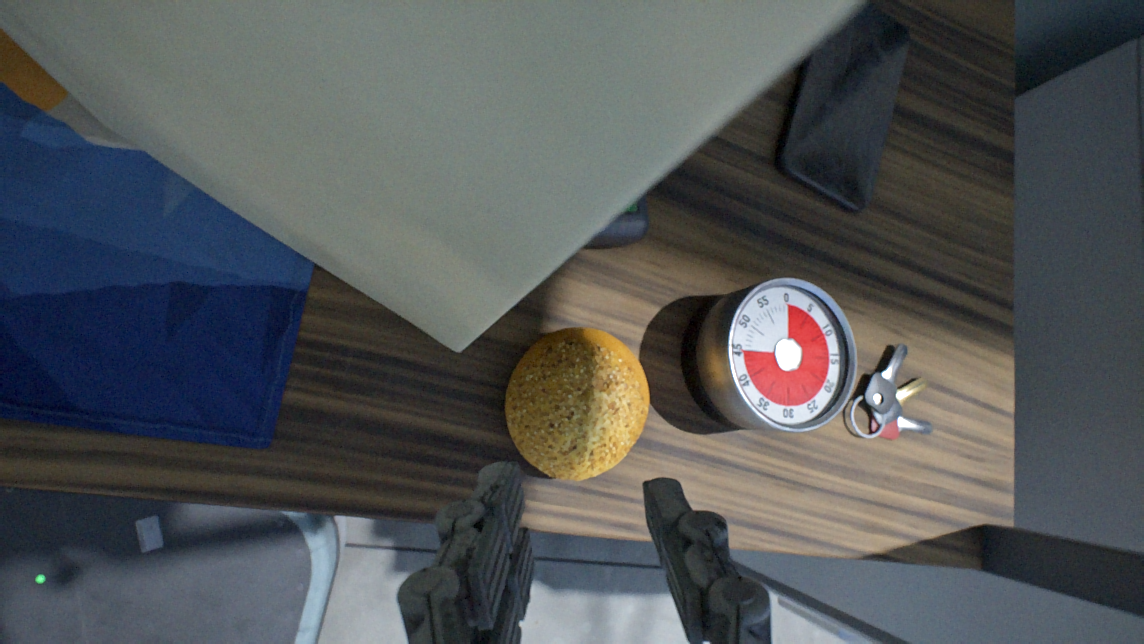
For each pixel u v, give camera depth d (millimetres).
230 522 686
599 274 299
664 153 57
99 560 641
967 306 384
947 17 415
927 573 519
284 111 104
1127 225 421
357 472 249
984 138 412
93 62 146
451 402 266
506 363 277
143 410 226
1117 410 405
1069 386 437
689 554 150
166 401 229
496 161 77
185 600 662
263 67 91
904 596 537
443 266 142
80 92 200
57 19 128
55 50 159
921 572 525
